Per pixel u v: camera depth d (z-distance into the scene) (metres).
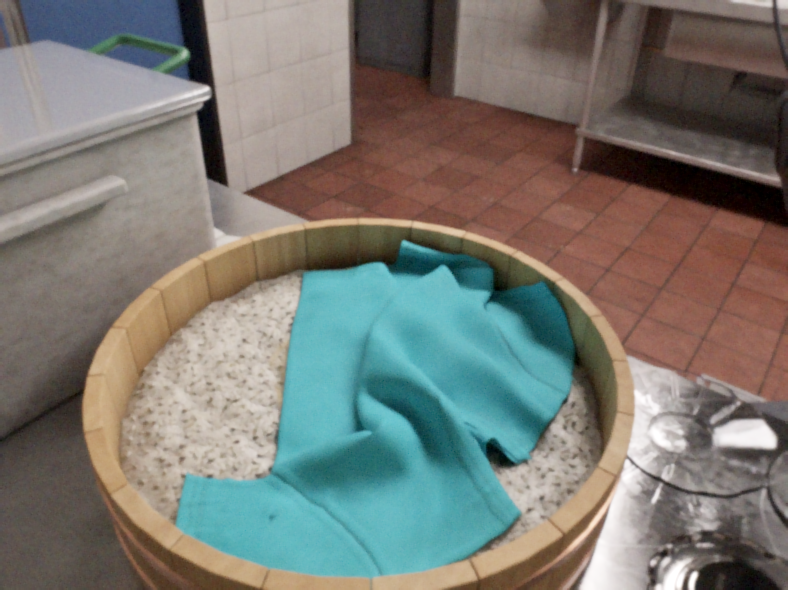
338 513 0.419
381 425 0.438
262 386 0.526
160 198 0.593
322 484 0.435
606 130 2.968
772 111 3.044
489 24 3.772
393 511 0.422
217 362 0.550
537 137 3.538
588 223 2.710
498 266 0.633
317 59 2.997
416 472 0.445
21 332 0.527
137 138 0.551
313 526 0.411
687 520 0.489
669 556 0.461
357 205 2.825
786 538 0.475
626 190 2.983
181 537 0.358
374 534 0.408
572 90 3.633
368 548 0.400
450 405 0.457
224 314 0.612
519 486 0.446
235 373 0.537
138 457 0.466
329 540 0.404
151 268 0.614
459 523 0.408
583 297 0.557
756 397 1.833
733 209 2.834
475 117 3.797
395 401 0.482
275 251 0.655
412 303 0.577
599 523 0.419
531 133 3.588
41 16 2.060
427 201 2.862
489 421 0.487
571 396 0.518
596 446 0.484
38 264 0.518
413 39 4.369
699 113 3.195
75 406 0.585
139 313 0.535
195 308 0.612
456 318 0.586
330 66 3.085
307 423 0.480
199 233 0.647
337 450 0.434
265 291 0.646
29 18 2.033
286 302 0.621
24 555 0.458
